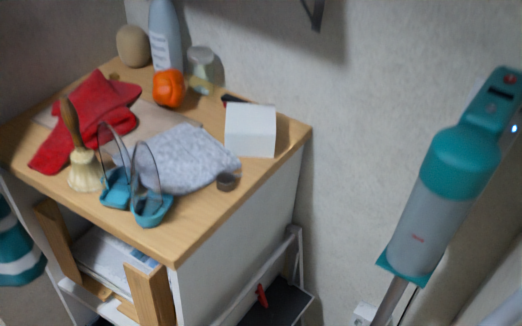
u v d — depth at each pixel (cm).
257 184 88.4
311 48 86.2
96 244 121.2
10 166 87.1
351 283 125.7
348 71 85.1
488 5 66.4
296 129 96.8
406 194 96.1
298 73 91.3
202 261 86.7
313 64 88.2
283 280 131.8
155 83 92.4
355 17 77.9
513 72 65.8
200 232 79.5
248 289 108.0
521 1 63.9
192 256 82.1
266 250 115.1
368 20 77.1
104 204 81.1
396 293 94.4
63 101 72.4
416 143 87.1
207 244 84.8
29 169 86.5
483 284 95.5
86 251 119.8
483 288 92.0
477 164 57.1
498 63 70.6
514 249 81.9
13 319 125.0
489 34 68.7
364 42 79.9
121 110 93.0
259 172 88.8
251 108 91.2
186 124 94.6
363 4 75.8
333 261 123.7
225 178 84.5
